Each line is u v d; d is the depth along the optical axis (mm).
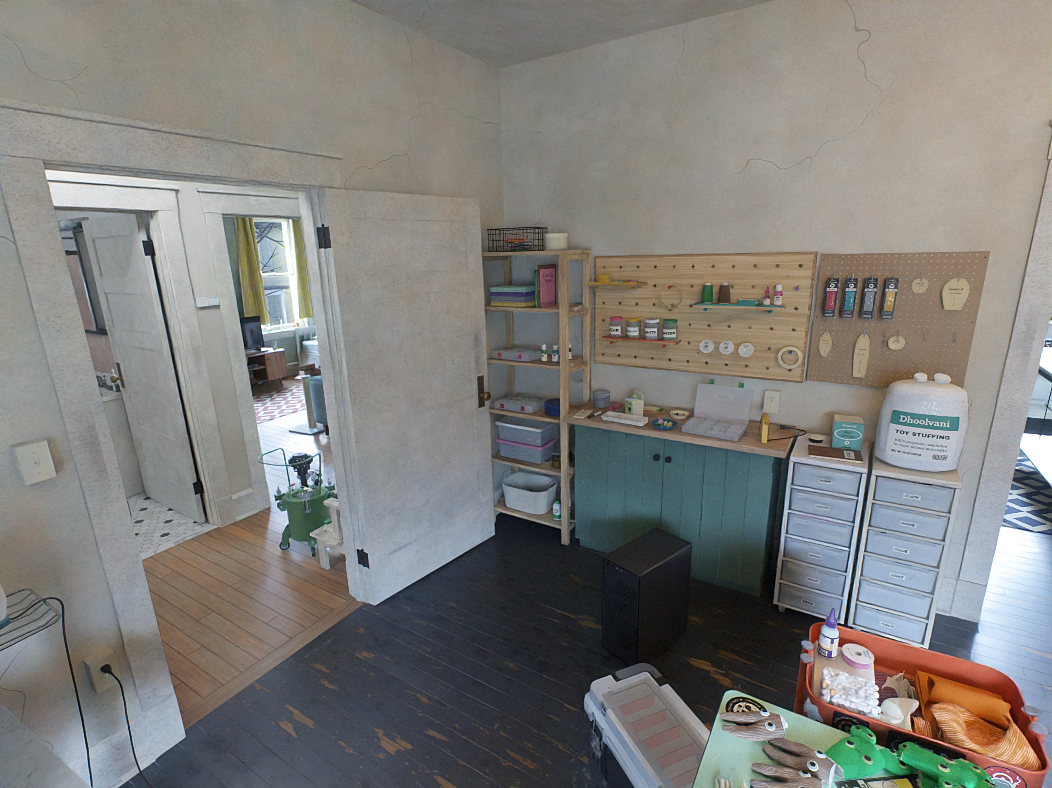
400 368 2646
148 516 3810
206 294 3378
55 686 1686
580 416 2970
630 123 2845
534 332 3481
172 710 1981
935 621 2542
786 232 2579
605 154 2956
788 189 2532
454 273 2818
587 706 1838
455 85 2879
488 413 3187
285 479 4381
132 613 1832
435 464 2938
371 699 2186
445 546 3082
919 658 1348
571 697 2168
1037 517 3448
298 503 3170
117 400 3980
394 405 2665
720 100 2595
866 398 2567
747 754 1100
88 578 1726
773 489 2616
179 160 1782
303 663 2390
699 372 2927
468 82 2963
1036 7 1975
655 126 2782
